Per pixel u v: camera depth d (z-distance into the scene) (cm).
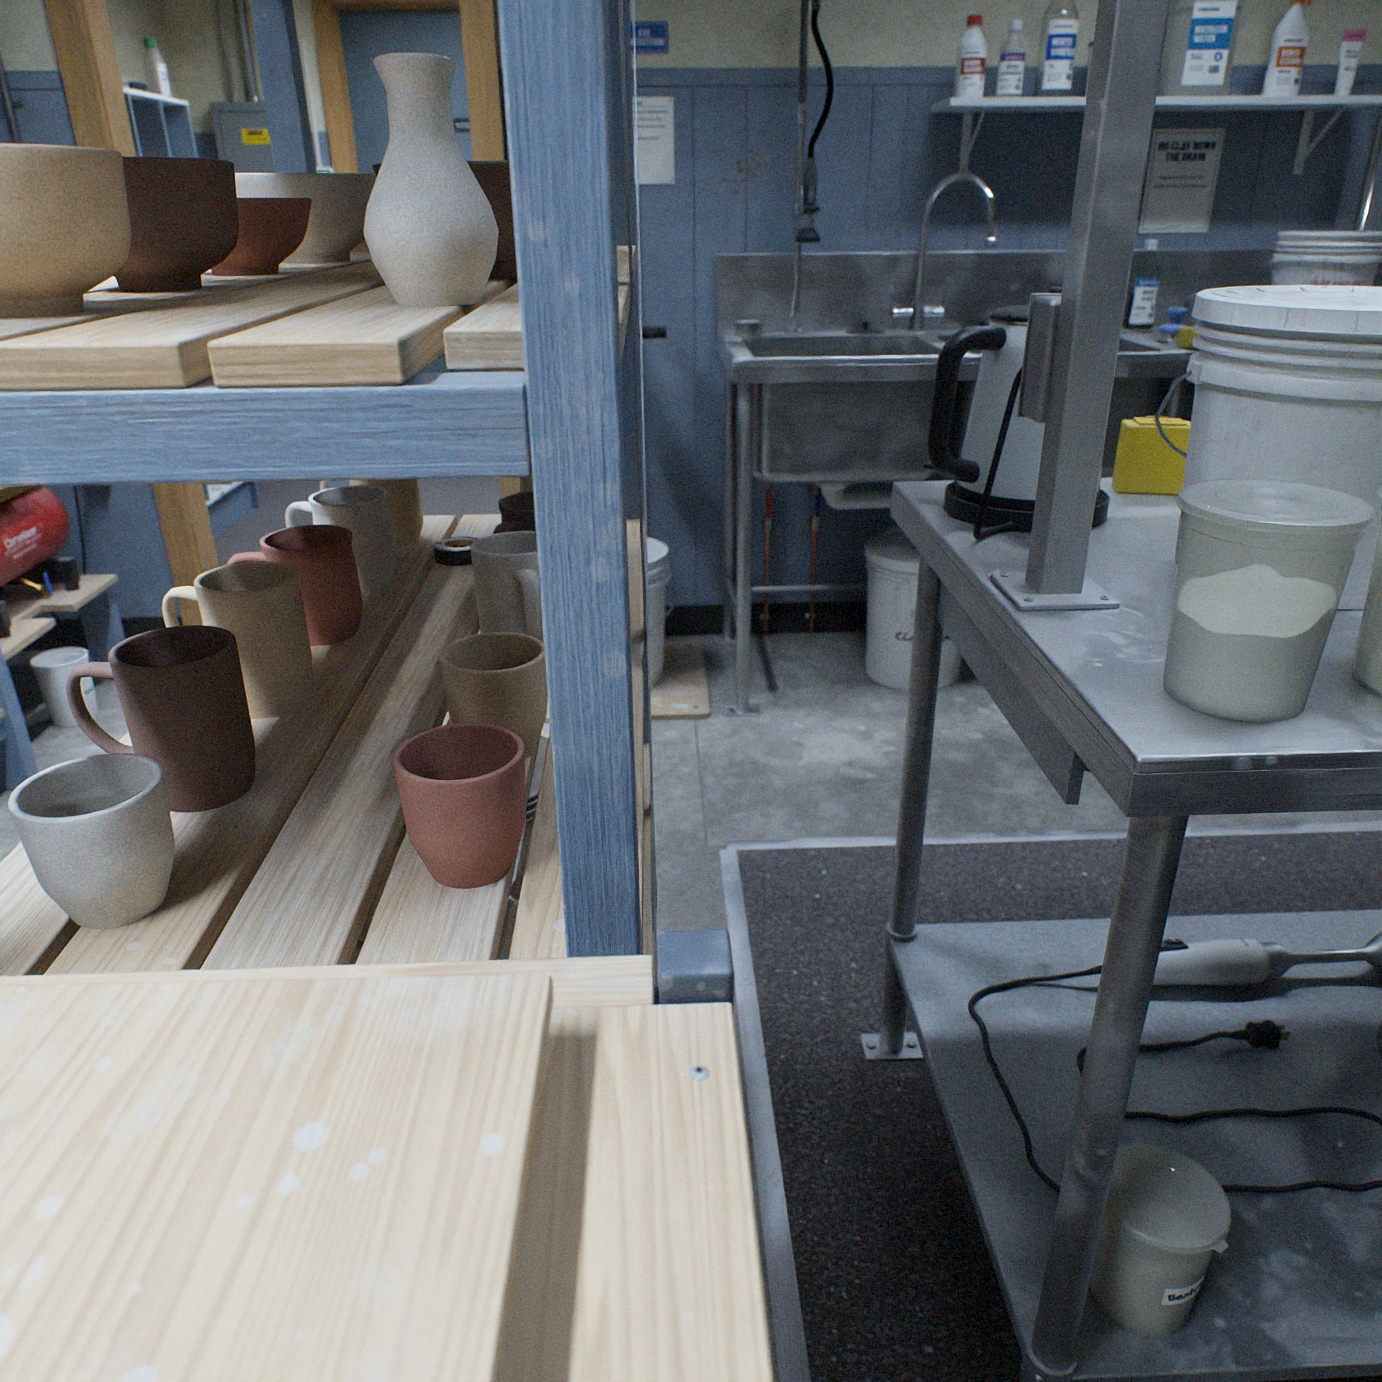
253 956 60.7
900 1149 151.8
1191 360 96.1
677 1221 33.2
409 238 53.1
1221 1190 117.9
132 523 311.1
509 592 92.9
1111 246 83.6
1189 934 159.7
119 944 61.8
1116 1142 88.0
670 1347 29.6
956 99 256.7
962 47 259.4
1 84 262.5
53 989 38.8
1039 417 93.0
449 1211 30.1
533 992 38.4
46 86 265.0
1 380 42.2
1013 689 108.6
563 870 52.8
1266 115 279.0
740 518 259.1
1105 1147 87.6
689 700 284.7
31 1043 36.3
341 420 43.4
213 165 64.4
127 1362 26.3
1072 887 209.1
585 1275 31.6
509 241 72.7
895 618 286.0
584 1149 35.8
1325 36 272.0
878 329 295.2
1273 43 262.4
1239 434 91.9
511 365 46.4
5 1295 27.9
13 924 63.6
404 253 53.6
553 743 49.9
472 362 46.3
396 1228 29.6
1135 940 79.1
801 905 204.5
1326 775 70.0
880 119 275.6
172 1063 35.4
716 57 268.4
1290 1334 103.5
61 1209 30.3
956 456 262.2
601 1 37.8
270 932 62.7
